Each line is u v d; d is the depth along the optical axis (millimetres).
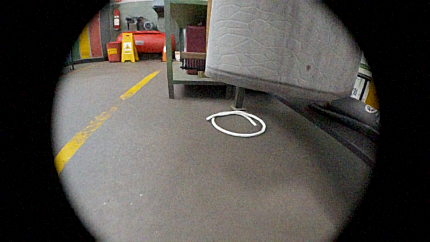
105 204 295
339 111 300
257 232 274
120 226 259
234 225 286
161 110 772
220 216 302
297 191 367
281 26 142
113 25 3143
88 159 411
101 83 1252
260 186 379
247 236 267
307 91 183
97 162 406
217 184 377
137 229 260
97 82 1287
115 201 306
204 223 286
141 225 269
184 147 506
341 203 328
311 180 401
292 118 792
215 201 334
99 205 290
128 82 1298
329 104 323
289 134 633
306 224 286
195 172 409
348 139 230
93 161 407
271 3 133
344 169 443
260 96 1128
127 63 2702
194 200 332
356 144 217
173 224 279
